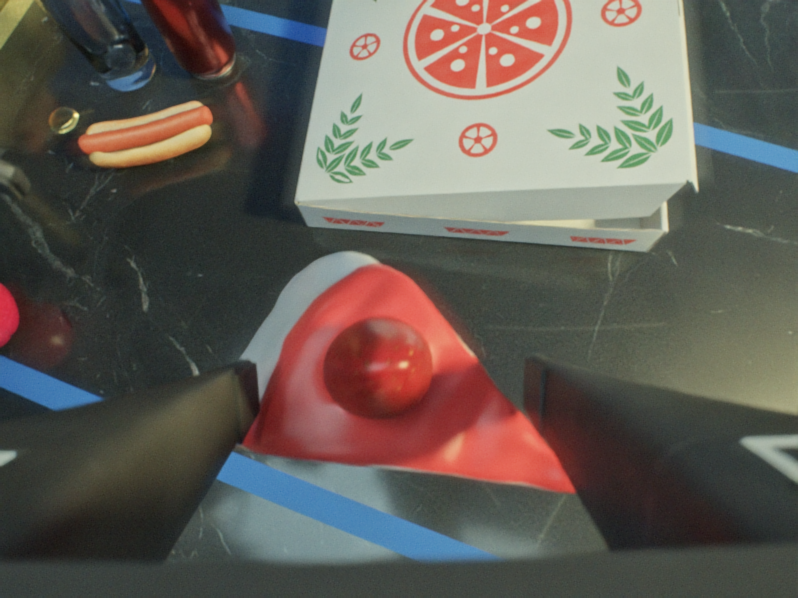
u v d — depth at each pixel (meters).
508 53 0.425
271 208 0.496
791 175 0.490
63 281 0.479
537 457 0.126
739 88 0.522
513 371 0.442
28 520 0.051
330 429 0.122
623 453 0.072
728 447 0.060
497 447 0.126
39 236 0.495
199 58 0.507
